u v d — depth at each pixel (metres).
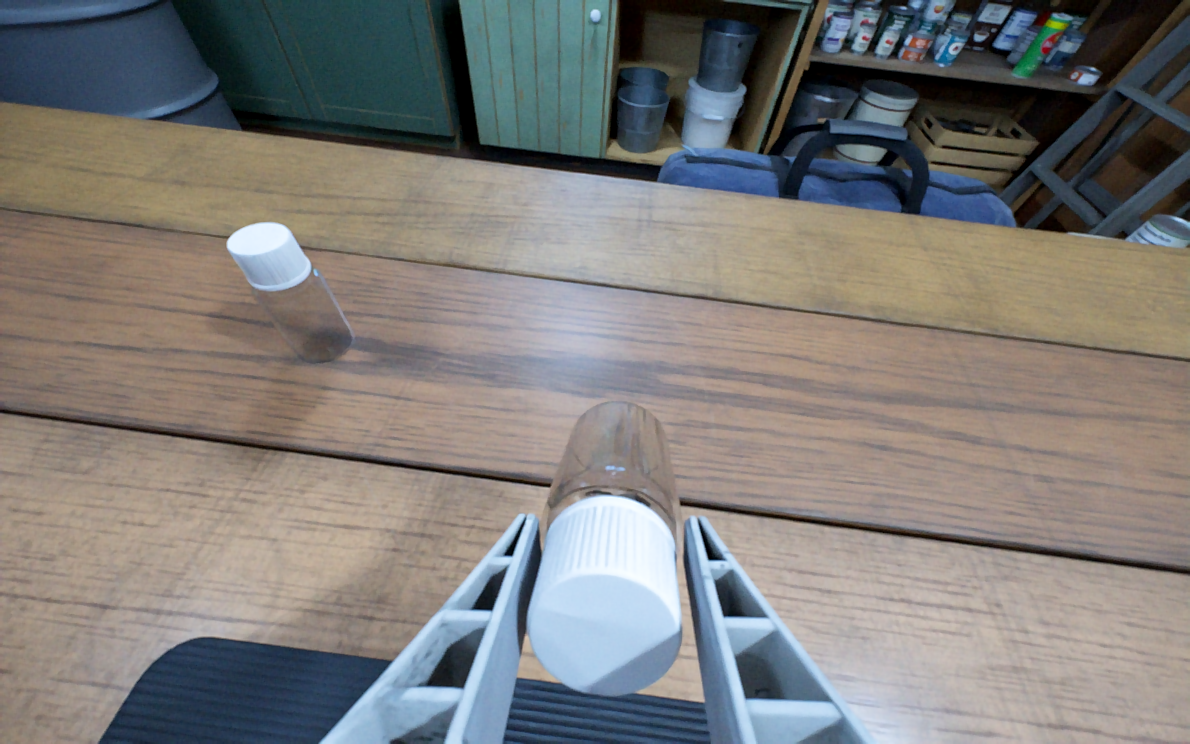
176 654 0.191
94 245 0.355
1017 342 0.358
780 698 0.077
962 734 0.194
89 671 0.187
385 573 0.219
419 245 0.383
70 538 0.219
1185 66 1.409
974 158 1.889
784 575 0.231
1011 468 0.283
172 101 1.501
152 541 0.220
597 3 1.485
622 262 0.388
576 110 1.755
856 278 0.397
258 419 0.267
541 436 0.274
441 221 0.407
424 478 0.251
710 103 1.816
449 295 0.347
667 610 0.081
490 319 0.334
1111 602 0.234
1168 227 1.127
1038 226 1.894
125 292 0.325
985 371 0.335
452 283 0.356
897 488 0.268
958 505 0.264
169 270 0.343
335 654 0.195
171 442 0.254
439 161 0.476
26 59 1.256
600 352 0.320
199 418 0.265
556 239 0.402
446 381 0.295
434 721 0.067
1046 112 1.926
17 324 0.300
